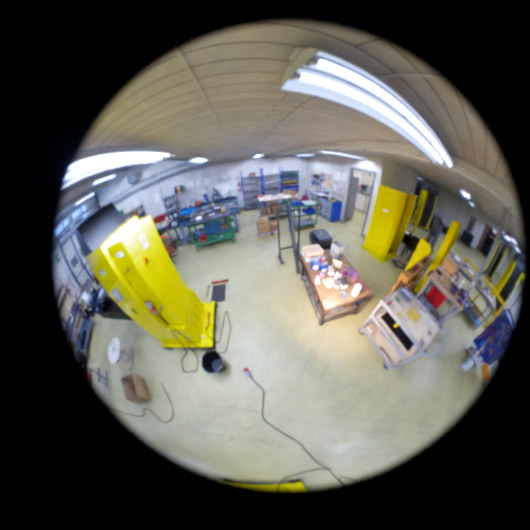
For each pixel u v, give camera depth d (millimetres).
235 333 1960
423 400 641
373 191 3442
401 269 3030
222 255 3621
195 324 1686
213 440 501
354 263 3288
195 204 5414
